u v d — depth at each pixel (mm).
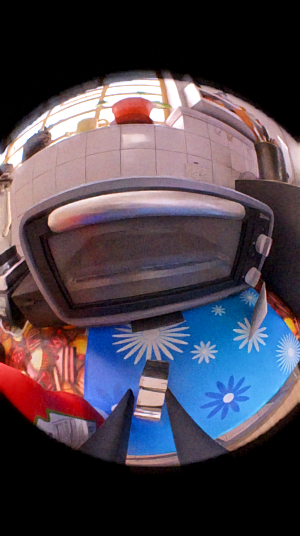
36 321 145
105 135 170
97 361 128
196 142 229
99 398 80
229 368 108
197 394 87
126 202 52
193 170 289
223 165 288
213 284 172
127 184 78
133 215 58
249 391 65
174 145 234
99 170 241
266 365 87
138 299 152
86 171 230
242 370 98
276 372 66
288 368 55
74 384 88
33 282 140
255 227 132
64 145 139
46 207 65
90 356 133
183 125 182
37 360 95
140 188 83
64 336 155
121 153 226
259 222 129
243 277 184
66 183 228
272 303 190
